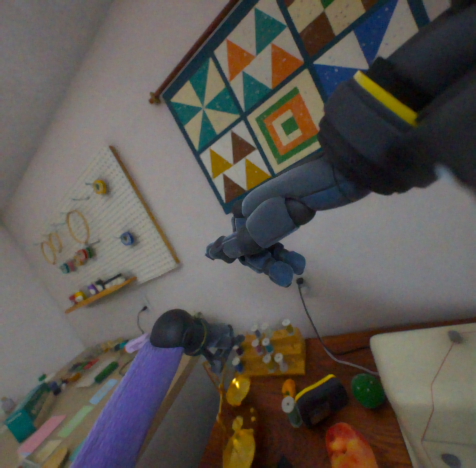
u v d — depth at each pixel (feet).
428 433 0.806
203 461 1.621
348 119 0.246
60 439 2.034
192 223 2.501
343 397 1.462
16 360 4.010
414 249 1.667
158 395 0.807
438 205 1.522
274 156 1.837
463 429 0.746
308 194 0.325
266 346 2.141
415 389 0.815
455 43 0.165
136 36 2.061
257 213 0.390
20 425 2.392
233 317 2.705
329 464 1.237
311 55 1.516
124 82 2.280
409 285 1.761
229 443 1.477
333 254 1.938
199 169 2.235
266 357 2.083
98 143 2.725
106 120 2.549
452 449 0.793
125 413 0.725
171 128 2.219
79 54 2.338
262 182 1.954
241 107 1.824
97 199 2.899
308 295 2.153
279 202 0.362
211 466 1.558
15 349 4.055
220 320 2.820
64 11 1.930
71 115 2.767
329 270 2.000
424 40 0.198
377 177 0.260
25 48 2.038
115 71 2.283
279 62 1.608
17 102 2.480
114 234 2.987
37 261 4.589
